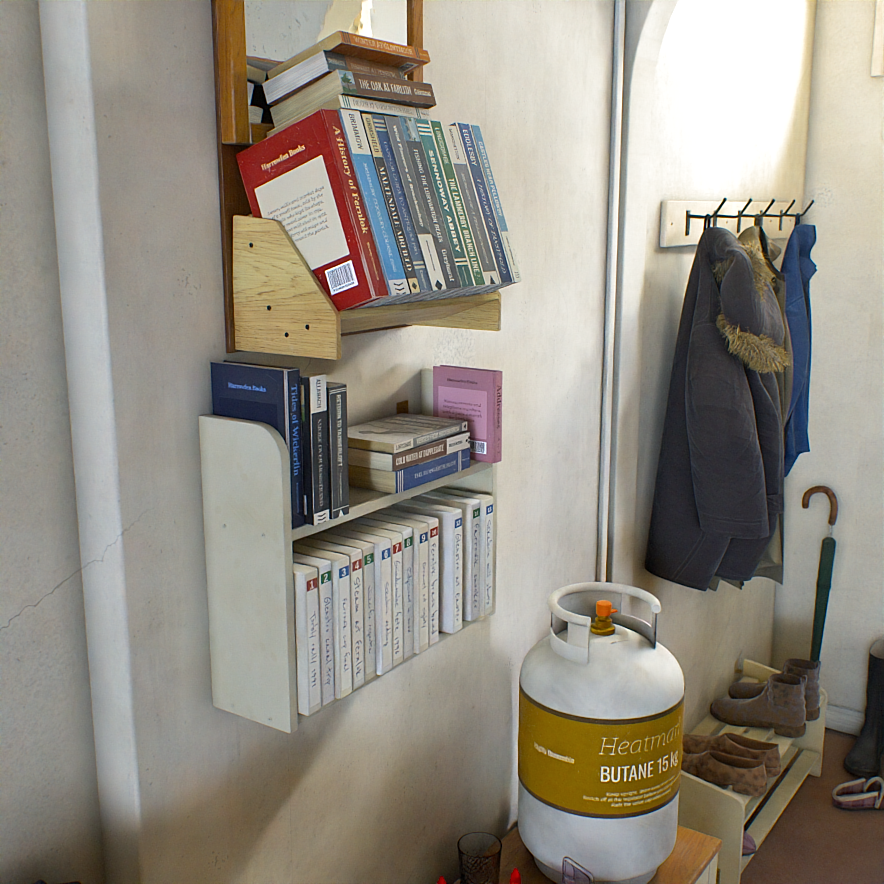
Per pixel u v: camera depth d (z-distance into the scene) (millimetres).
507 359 2063
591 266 2311
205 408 1425
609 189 2334
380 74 1430
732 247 2552
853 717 3720
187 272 1371
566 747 1978
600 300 2367
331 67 1340
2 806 1331
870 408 3520
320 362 1608
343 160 1318
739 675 3571
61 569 1361
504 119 1951
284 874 1684
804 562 3737
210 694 1498
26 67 1237
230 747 1545
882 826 3175
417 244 1402
